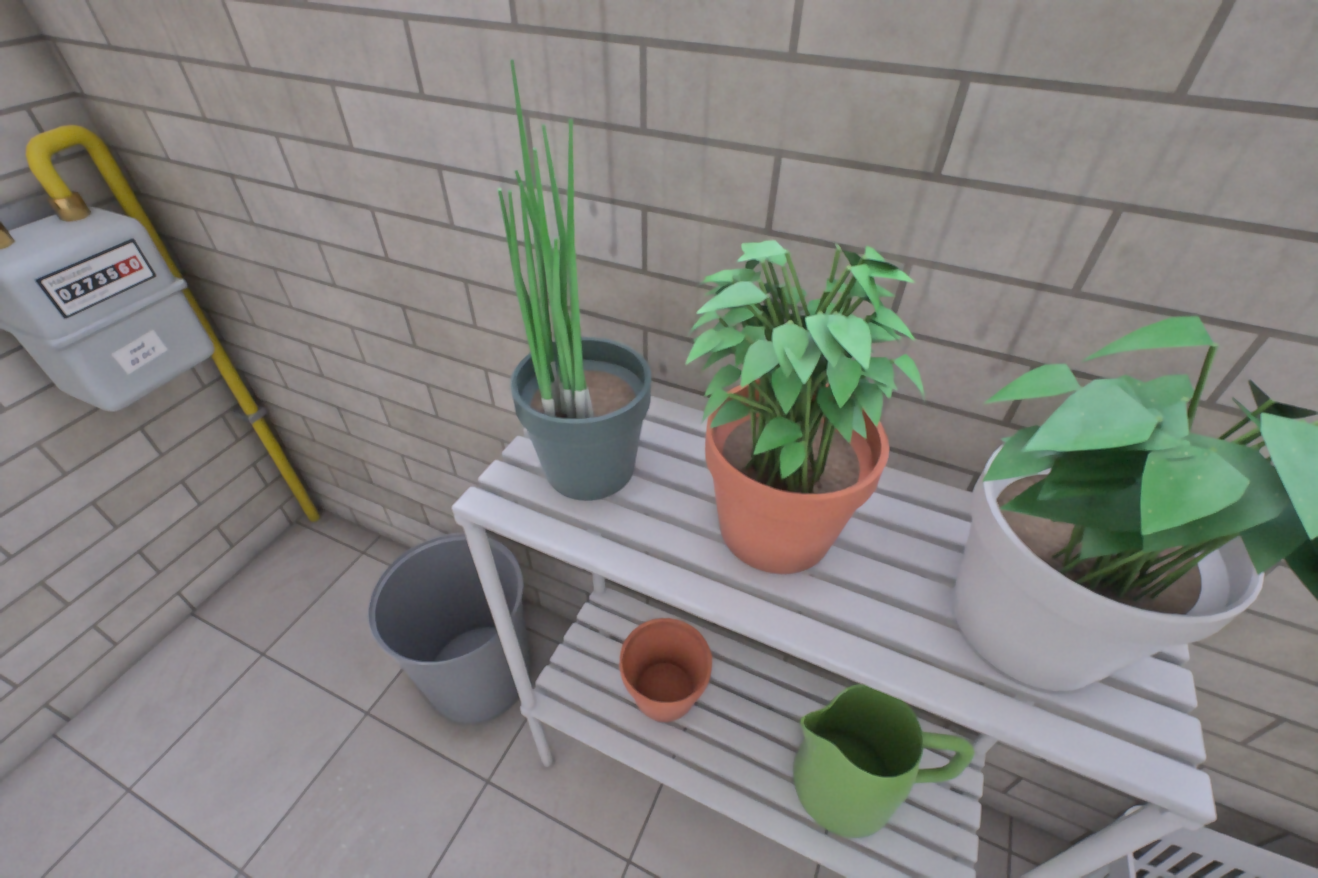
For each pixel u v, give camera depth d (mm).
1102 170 398
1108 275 434
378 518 1272
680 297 602
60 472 924
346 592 1225
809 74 435
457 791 966
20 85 764
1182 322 292
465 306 746
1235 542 374
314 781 976
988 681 444
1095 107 380
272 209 788
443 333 797
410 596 1015
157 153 818
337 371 972
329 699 1070
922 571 510
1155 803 390
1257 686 598
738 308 366
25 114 775
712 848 911
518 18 499
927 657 457
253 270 894
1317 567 266
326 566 1269
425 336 817
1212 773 698
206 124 740
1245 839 744
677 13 447
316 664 1116
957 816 749
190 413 1074
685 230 554
